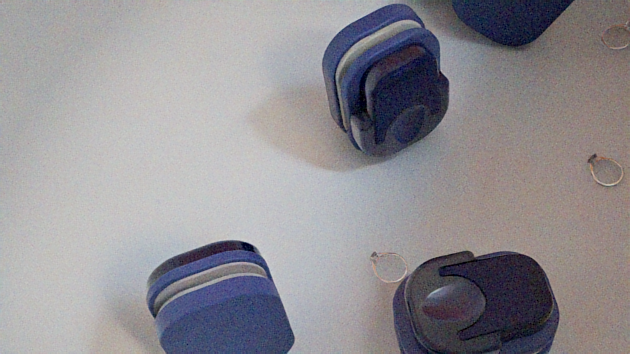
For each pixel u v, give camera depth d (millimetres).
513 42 548
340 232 504
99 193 514
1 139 485
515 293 439
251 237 505
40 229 497
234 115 540
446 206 509
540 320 436
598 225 500
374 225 505
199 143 532
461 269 446
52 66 504
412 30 455
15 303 484
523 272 444
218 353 438
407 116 493
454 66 551
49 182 503
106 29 528
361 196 514
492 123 532
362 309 484
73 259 499
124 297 491
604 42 552
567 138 526
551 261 492
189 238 506
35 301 487
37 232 496
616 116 531
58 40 506
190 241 505
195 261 406
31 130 497
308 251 500
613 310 478
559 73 546
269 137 533
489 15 534
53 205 503
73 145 513
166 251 502
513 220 504
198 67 553
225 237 505
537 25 531
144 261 500
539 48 554
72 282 494
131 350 478
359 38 455
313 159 526
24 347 478
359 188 516
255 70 554
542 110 535
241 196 516
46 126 503
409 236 502
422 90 475
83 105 518
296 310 485
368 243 501
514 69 548
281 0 577
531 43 556
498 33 545
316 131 534
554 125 530
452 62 552
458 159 522
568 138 526
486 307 437
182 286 407
